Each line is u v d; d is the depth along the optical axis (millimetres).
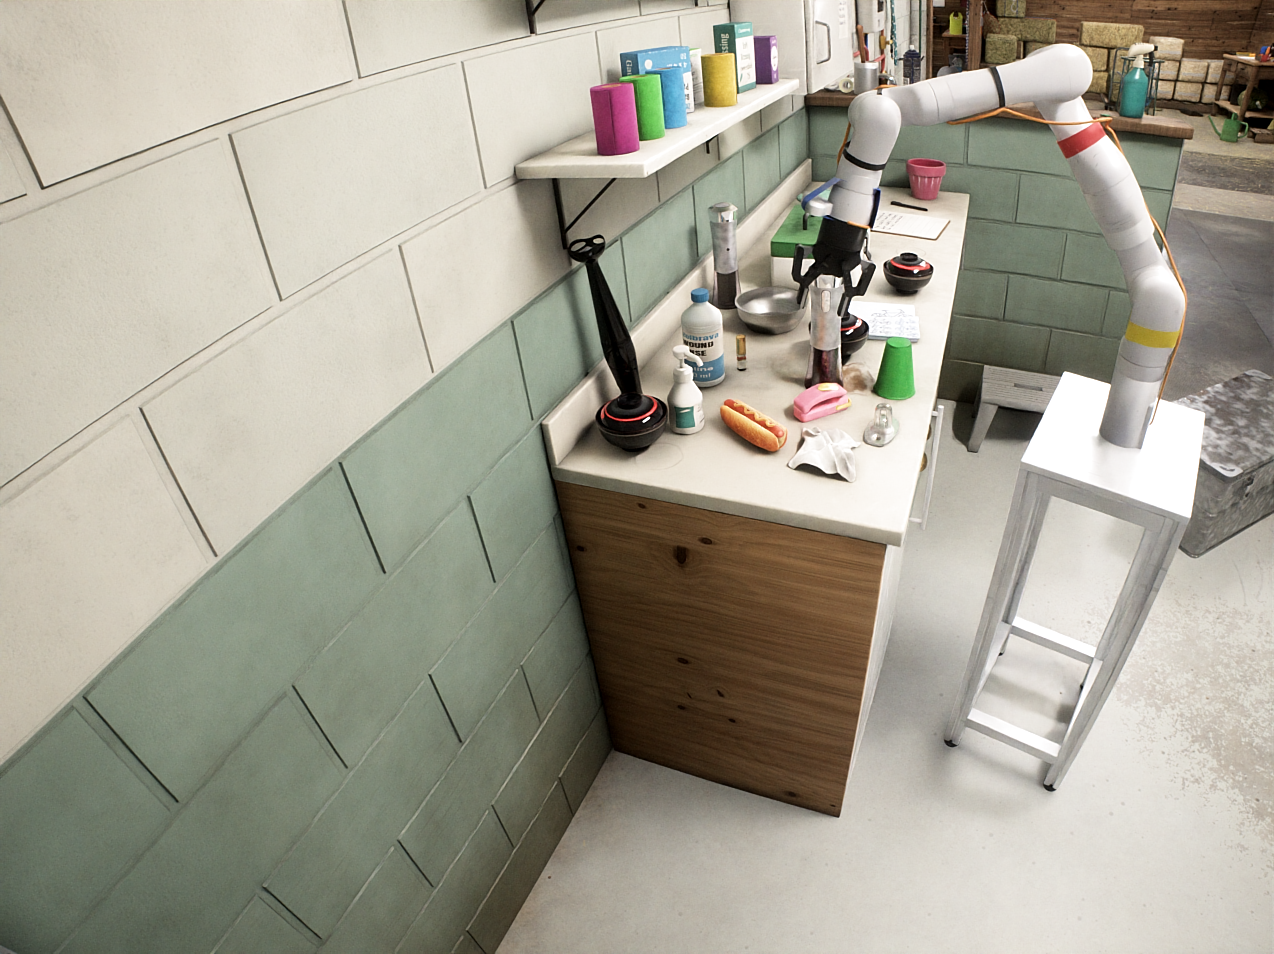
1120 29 8822
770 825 1654
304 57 692
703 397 1473
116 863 630
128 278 578
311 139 732
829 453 1238
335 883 958
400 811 1086
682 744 1718
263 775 817
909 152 2529
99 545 594
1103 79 9334
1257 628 1863
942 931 1381
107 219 546
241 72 629
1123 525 2311
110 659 619
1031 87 959
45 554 544
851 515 1142
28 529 528
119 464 603
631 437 1280
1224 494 1980
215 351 686
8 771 526
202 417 682
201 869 734
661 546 1343
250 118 658
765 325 1640
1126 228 1054
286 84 682
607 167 1016
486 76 973
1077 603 2069
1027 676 1890
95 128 515
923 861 1522
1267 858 1347
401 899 1112
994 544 2324
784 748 1560
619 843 1658
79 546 575
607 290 1278
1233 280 3899
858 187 1079
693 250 1797
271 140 685
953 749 1748
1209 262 4154
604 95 997
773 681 1438
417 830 1133
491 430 1160
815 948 1398
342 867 969
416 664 1077
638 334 1543
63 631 567
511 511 1253
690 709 1615
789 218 1948
